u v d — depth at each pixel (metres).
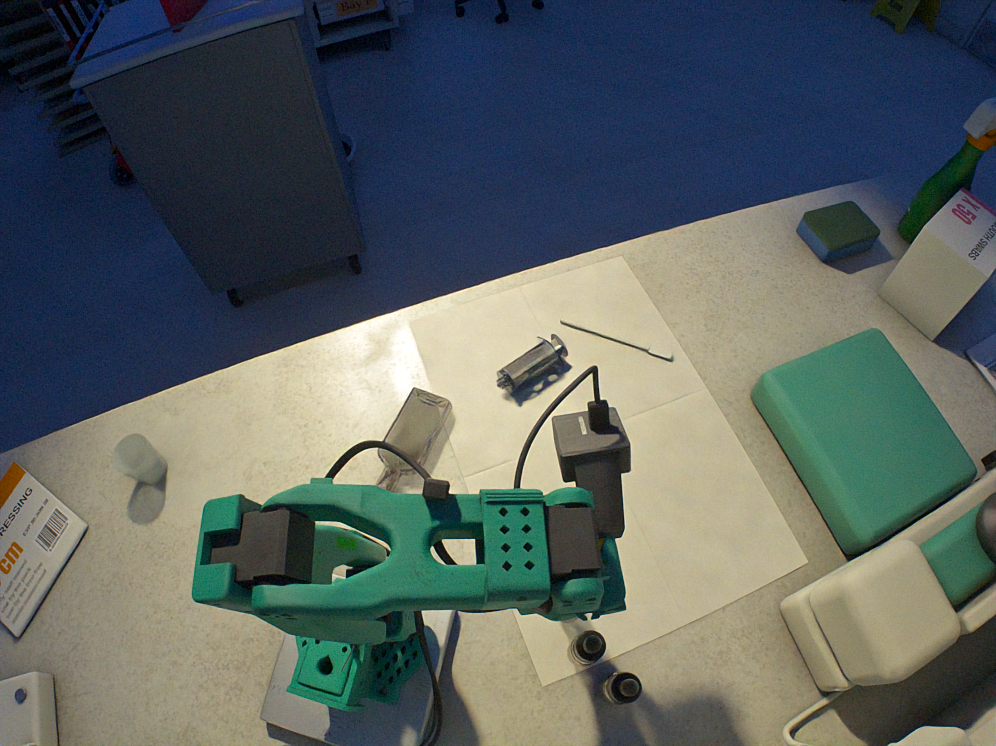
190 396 0.579
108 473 0.534
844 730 0.393
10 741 0.370
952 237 0.511
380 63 2.581
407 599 0.232
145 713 0.414
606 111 2.293
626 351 0.589
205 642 0.449
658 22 2.757
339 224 1.615
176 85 1.103
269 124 1.275
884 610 0.330
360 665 0.373
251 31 1.065
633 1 2.906
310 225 1.583
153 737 0.404
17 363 1.732
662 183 2.042
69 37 1.920
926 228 0.518
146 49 1.023
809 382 0.507
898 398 0.494
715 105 2.320
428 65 2.544
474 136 2.219
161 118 1.154
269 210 1.491
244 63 1.122
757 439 0.533
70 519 0.500
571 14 2.808
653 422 0.546
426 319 0.618
